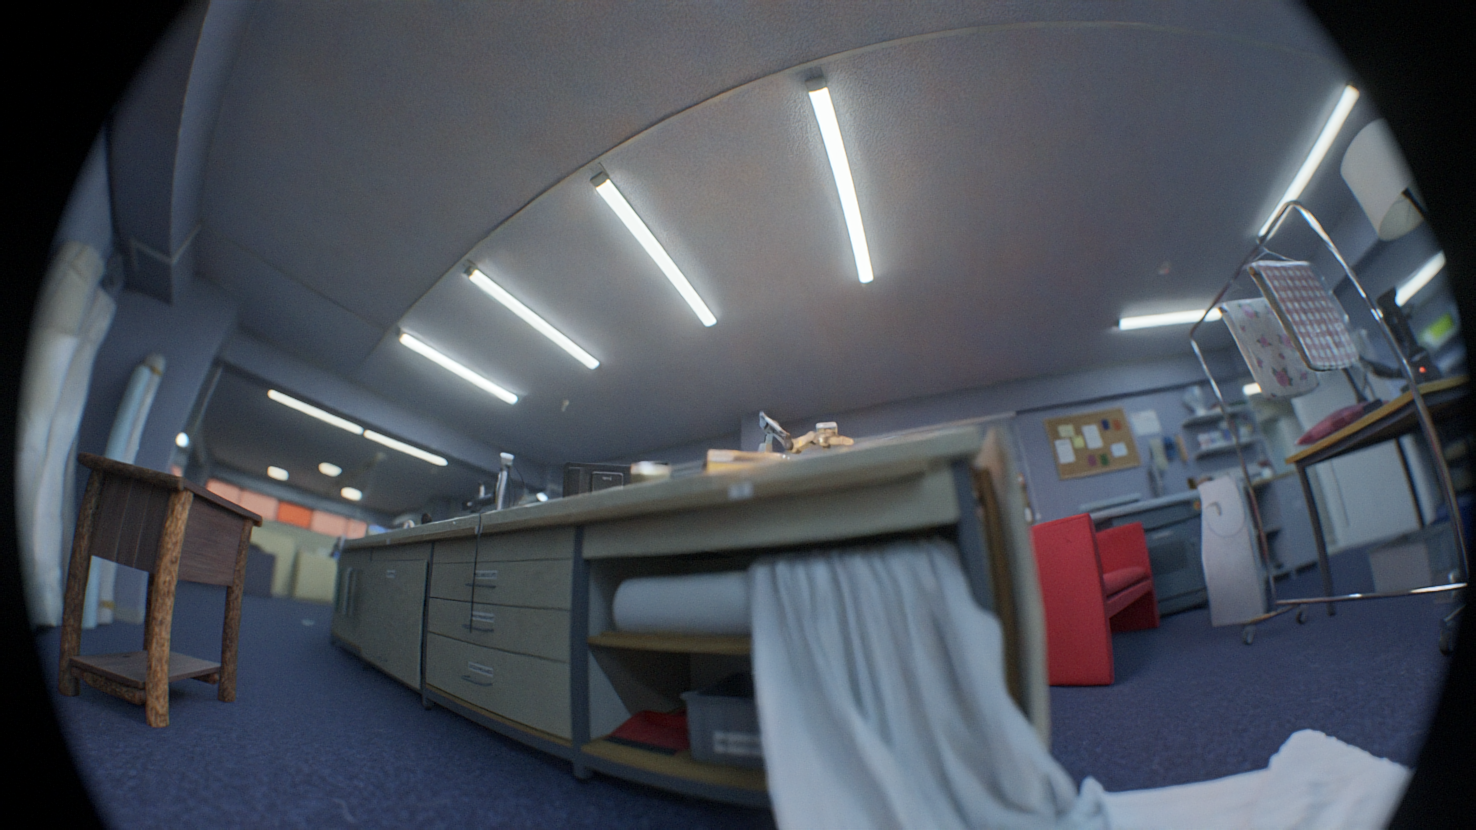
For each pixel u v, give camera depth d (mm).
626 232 1792
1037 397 3040
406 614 1368
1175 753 484
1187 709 637
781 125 1288
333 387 2391
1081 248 1698
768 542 842
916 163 1414
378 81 736
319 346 2069
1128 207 1337
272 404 2604
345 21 459
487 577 1190
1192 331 1192
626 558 1238
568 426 3882
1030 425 3078
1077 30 652
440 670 1188
